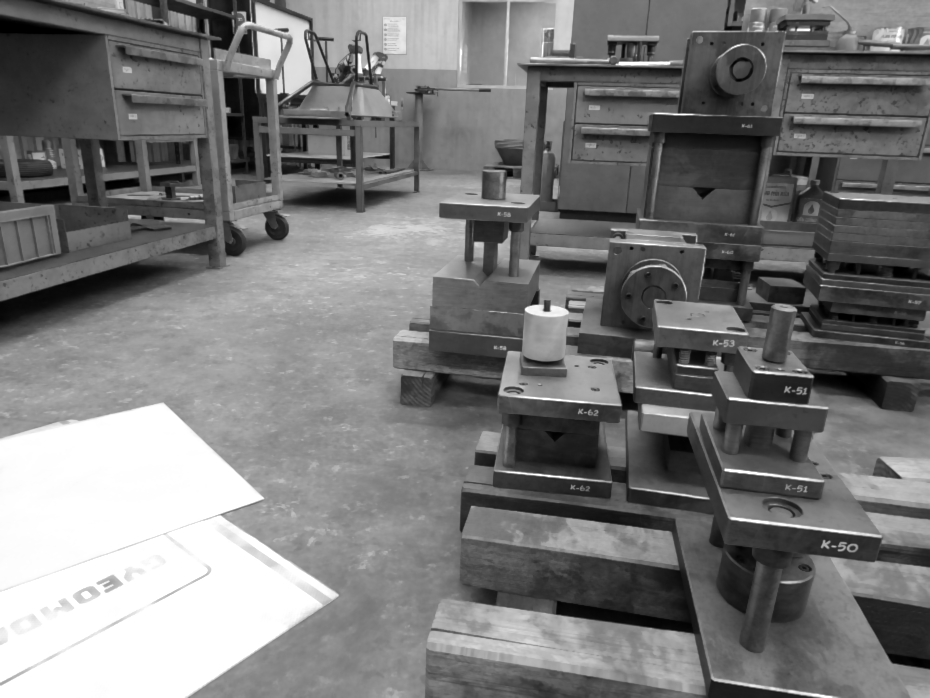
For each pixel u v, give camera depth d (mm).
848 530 503
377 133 8618
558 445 858
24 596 831
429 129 8476
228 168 2752
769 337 563
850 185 3822
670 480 841
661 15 3893
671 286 1271
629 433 967
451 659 592
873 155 2407
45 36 1954
